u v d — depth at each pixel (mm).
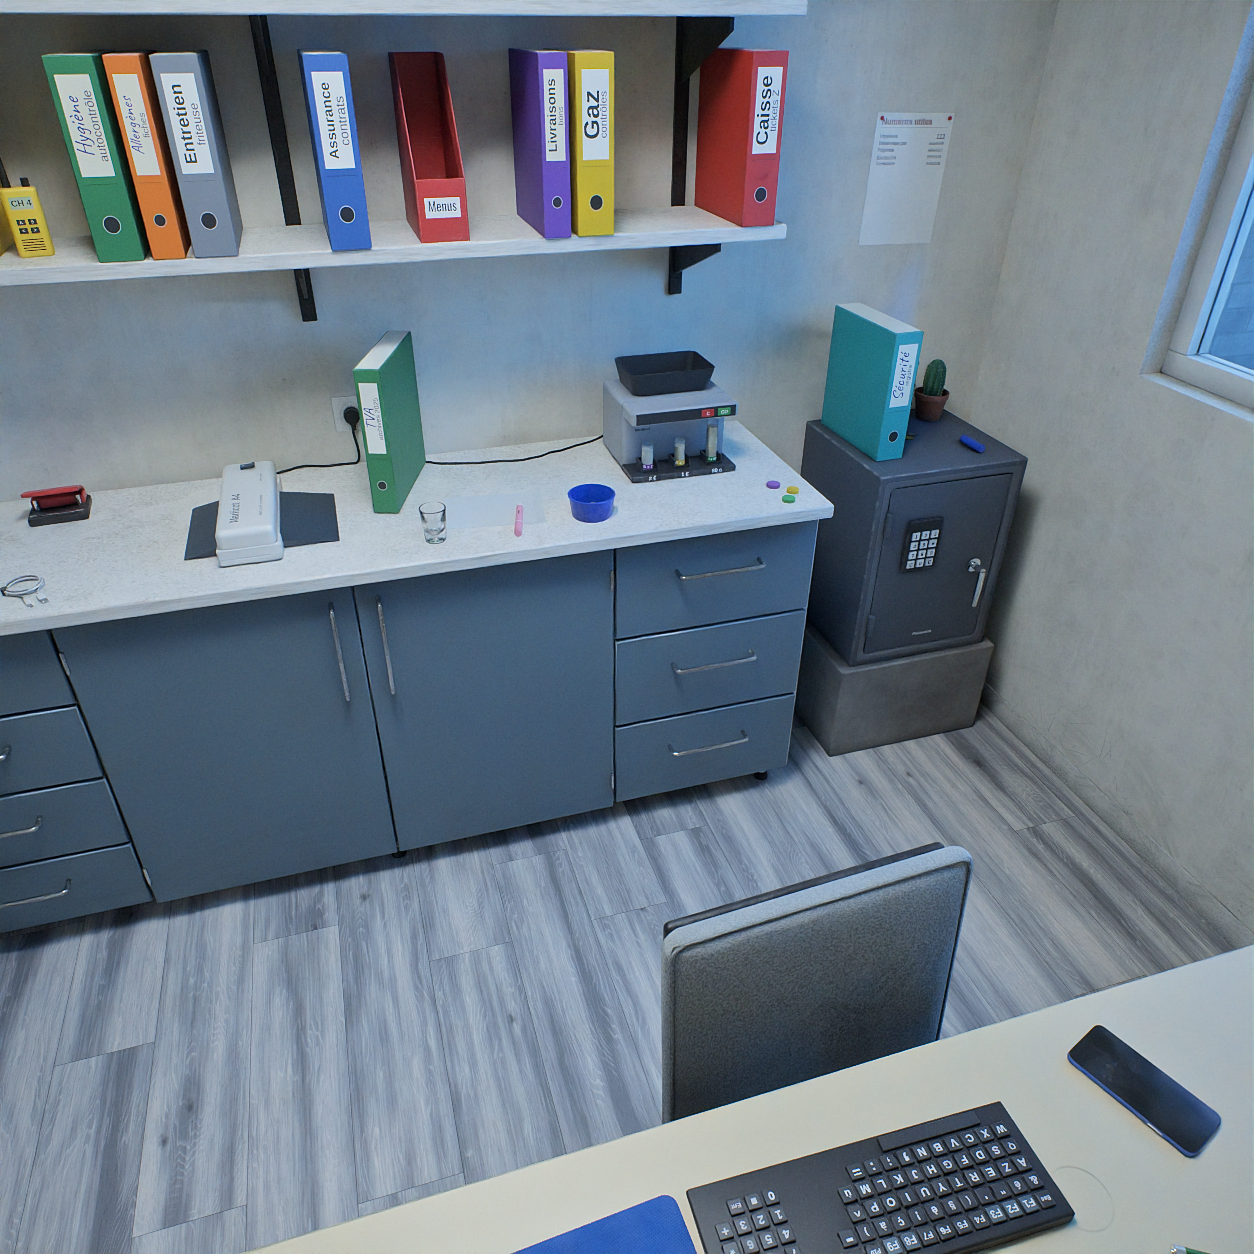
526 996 2043
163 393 2084
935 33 2168
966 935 2181
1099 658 2418
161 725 1923
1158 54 1983
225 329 2053
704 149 2078
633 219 2037
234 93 1838
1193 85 1917
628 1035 1965
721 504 2087
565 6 1666
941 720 2762
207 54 1747
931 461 2343
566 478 2202
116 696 1860
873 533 2342
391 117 1937
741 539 2109
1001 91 2284
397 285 2110
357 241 1759
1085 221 2239
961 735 2790
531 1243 956
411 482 2138
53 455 2084
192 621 1825
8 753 1832
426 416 2286
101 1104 1838
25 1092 1858
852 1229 956
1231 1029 1160
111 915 2224
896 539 2376
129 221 1643
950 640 2621
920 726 2748
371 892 2284
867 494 2331
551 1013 2008
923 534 2375
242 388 2127
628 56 2007
